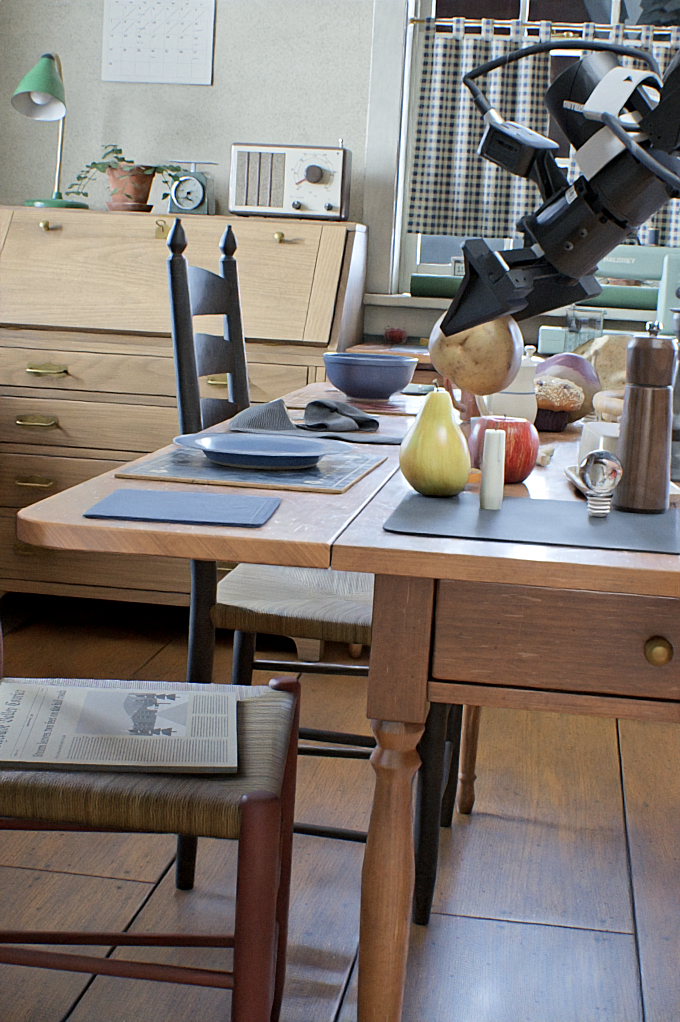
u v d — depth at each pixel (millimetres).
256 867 1570
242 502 1479
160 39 4356
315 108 4330
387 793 1456
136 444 3981
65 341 3970
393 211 4321
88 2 4375
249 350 3933
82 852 2658
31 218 4152
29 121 4445
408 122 4431
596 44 1196
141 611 4440
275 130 4354
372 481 1691
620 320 4279
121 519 1380
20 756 1664
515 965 2318
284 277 3993
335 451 1726
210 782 1648
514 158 1209
